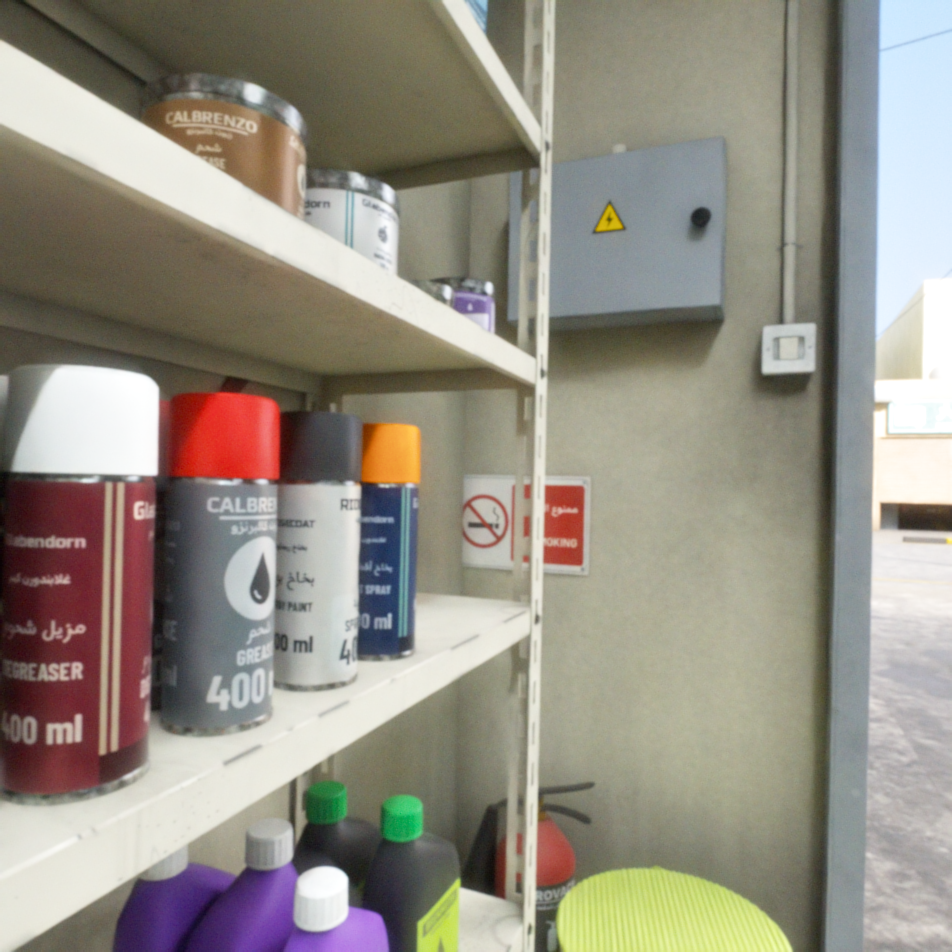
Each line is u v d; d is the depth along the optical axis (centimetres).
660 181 121.7
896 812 217.4
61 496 29.8
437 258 133.6
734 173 127.5
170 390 73.6
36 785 29.6
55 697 29.7
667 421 131.5
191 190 31.9
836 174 120.3
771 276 124.7
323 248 41.6
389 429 55.4
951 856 191.3
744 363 126.3
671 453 131.2
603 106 137.3
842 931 110.9
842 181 112.7
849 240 112.2
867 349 110.9
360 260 45.4
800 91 123.3
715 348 128.3
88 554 30.2
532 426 85.1
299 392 94.3
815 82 122.3
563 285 128.3
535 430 81.2
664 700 130.9
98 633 30.5
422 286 60.9
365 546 55.3
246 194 35.3
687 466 130.0
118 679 31.2
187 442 38.3
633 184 123.5
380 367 89.1
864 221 111.4
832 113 121.2
